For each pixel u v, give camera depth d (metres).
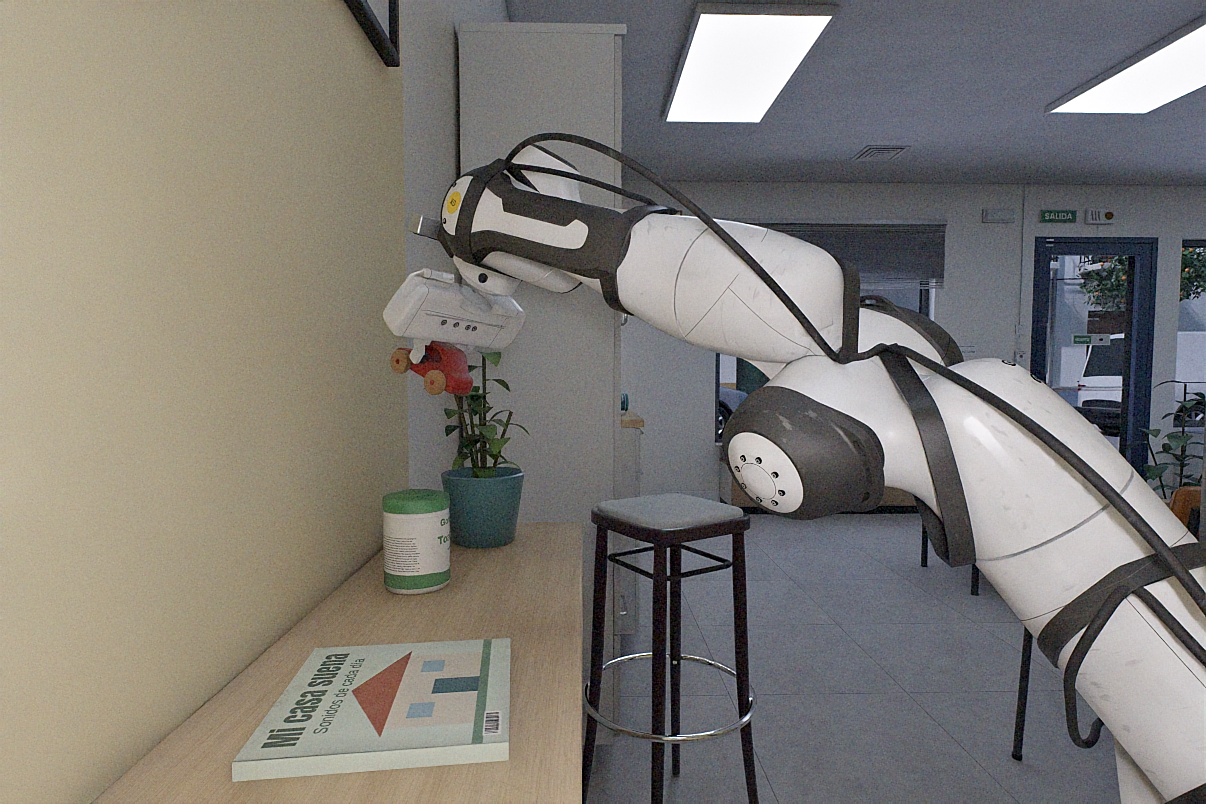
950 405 0.406
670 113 3.778
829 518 4.835
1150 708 0.366
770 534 4.350
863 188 5.261
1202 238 5.401
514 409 1.682
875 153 4.513
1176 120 3.970
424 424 1.328
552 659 0.612
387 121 1.080
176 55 0.520
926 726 1.976
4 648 0.365
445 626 0.692
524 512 1.697
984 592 3.193
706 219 0.458
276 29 0.690
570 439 1.690
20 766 0.375
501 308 0.869
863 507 0.455
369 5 0.916
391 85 1.102
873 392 0.457
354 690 0.525
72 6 0.414
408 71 1.209
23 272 0.378
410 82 1.223
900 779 1.717
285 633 0.709
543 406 1.683
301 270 0.750
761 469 0.459
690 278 0.517
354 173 0.924
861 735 1.927
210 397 0.567
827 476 0.437
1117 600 0.356
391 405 1.100
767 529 4.490
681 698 2.146
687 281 0.519
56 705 0.401
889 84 3.480
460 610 0.739
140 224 0.478
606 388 1.685
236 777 0.428
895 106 3.765
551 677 0.576
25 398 0.379
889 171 4.969
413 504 0.781
